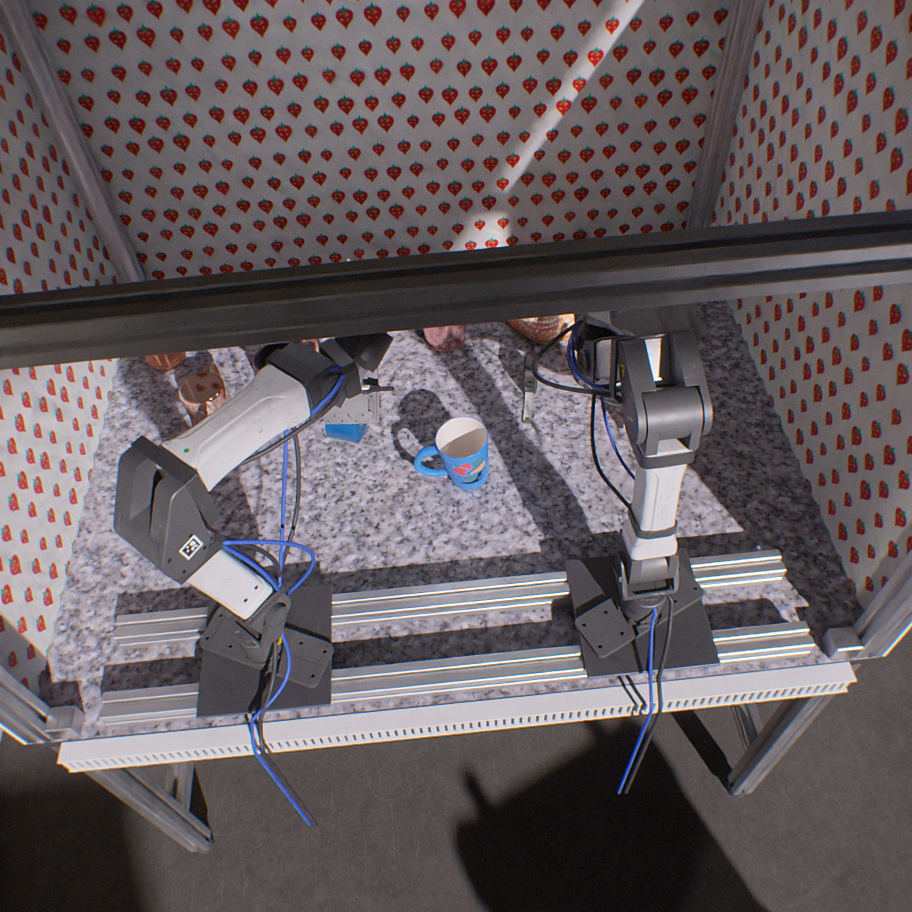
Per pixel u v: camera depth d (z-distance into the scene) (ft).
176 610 4.116
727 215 5.366
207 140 5.007
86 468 4.797
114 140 4.950
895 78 3.362
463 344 5.399
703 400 3.048
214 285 1.925
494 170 5.354
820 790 5.964
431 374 5.242
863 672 6.503
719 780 6.044
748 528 4.412
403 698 3.903
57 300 1.919
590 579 4.094
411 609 4.064
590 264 1.905
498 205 5.570
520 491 4.637
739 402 4.972
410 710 3.884
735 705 5.635
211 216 5.434
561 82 4.919
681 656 3.817
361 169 5.261
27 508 4.070
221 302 1.884
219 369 5.363
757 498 4.530
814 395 4.375
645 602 3.754
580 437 4.861
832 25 3.814
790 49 4.257
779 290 1.985
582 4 4.568
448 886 5.688
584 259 1.959
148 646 4.132
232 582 3.302
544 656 3.871
